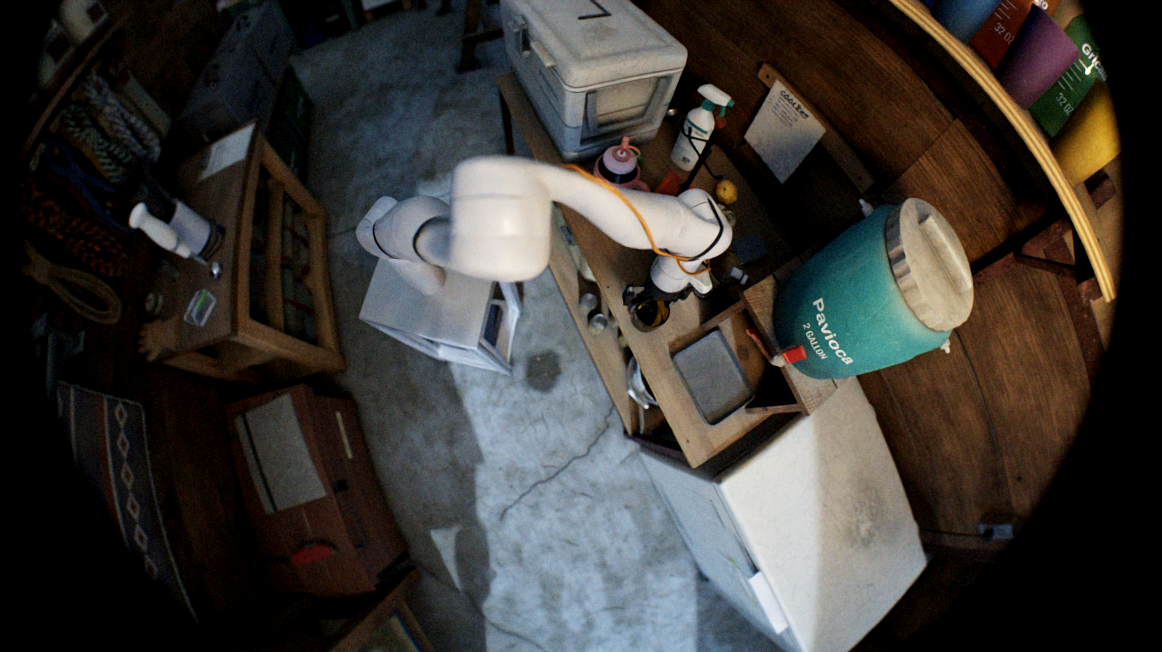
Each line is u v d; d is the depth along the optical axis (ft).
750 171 3.357
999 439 0.902
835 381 1.632
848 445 1.879
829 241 2.604
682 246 1.444
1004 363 1.003
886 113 1.742
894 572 1.088
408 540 3.232
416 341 3.648
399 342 4.817
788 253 2.983
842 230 2.434
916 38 1.301
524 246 0.908
